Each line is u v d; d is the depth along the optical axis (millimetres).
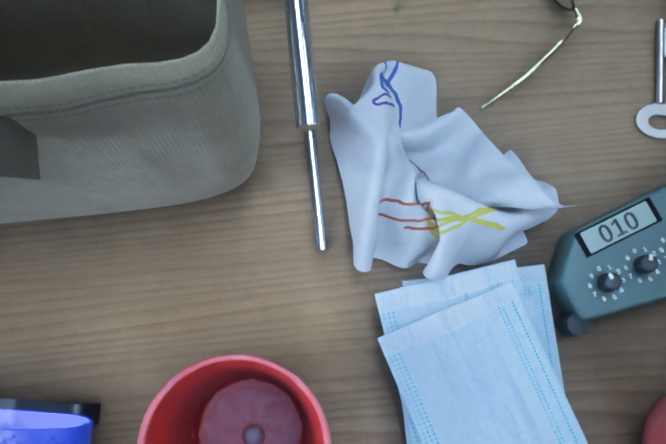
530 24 570
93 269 541
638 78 562
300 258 541
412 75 538
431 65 565
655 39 567
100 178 438
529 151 553
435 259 496
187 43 550
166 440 458
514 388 492
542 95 561
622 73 563
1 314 536
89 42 539
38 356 531
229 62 345
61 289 539
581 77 563
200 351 531
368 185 500
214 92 350
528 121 557
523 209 506
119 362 530
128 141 380
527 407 491
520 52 567
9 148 330
